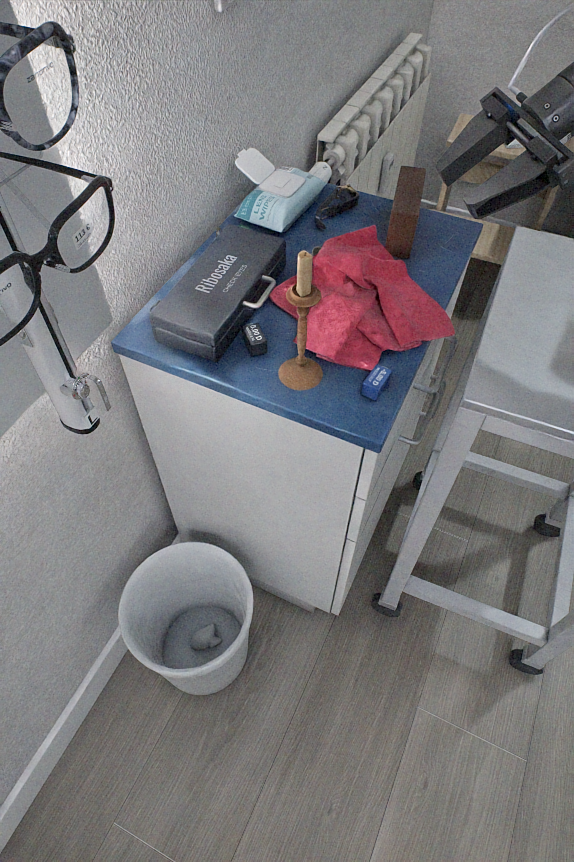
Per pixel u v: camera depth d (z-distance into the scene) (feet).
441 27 5.761
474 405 2.244
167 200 2.711
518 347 2.414
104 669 3.902
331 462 2.563
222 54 2.698
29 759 3.463
